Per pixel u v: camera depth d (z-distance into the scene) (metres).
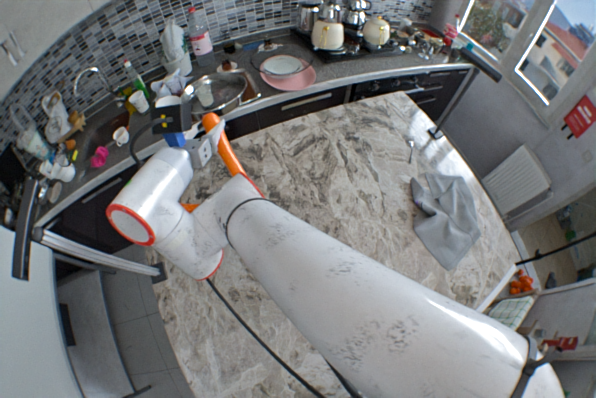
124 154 0.740
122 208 0.198
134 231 0.226
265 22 1.049
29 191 0.157
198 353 0.460
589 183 0.568
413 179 0.693
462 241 0.596
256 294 0.549
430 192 0.690
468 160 1.763
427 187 0.703
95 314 0.950
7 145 0.462
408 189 0.698
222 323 0.507
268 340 0.493
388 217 0.653
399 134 0.807
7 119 0.389
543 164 0.973
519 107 1.026
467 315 0.073
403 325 0.080
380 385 0.068
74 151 0.733
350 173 0.720
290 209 0.661
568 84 0.530
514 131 1.158
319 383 0.437
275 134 0.790
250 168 0.723
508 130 1.213
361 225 0.641
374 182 0.707
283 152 0.753
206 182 0.698
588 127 0.472
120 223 0.218
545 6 0.366
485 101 1.320
